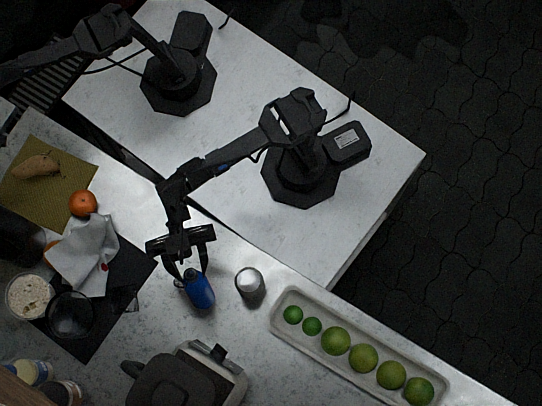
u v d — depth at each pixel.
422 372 1.654
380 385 1.649
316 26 2.790
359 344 1.663
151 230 1.759
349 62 2.751
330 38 2.777
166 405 1.242
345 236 1.857
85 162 1.804
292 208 1.879
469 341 2.507
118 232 1.762
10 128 1.925
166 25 2.008
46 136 1.825
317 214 1.873
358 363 1.637
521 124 2.670
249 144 1.462
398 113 2.699
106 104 1.964
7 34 2.846
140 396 1.269
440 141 2.669
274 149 1.906
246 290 1.599
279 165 1.784
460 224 2.598
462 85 2.713
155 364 1.280
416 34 2.766
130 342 1.703
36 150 1.817
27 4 2.872
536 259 2.558
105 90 1.973
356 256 2.457
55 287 1.738
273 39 2.786
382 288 2.561
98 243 1.687
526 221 2.590
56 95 2.772
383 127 1.916
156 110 1.944
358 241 1.853
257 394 1.665
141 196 1.779
